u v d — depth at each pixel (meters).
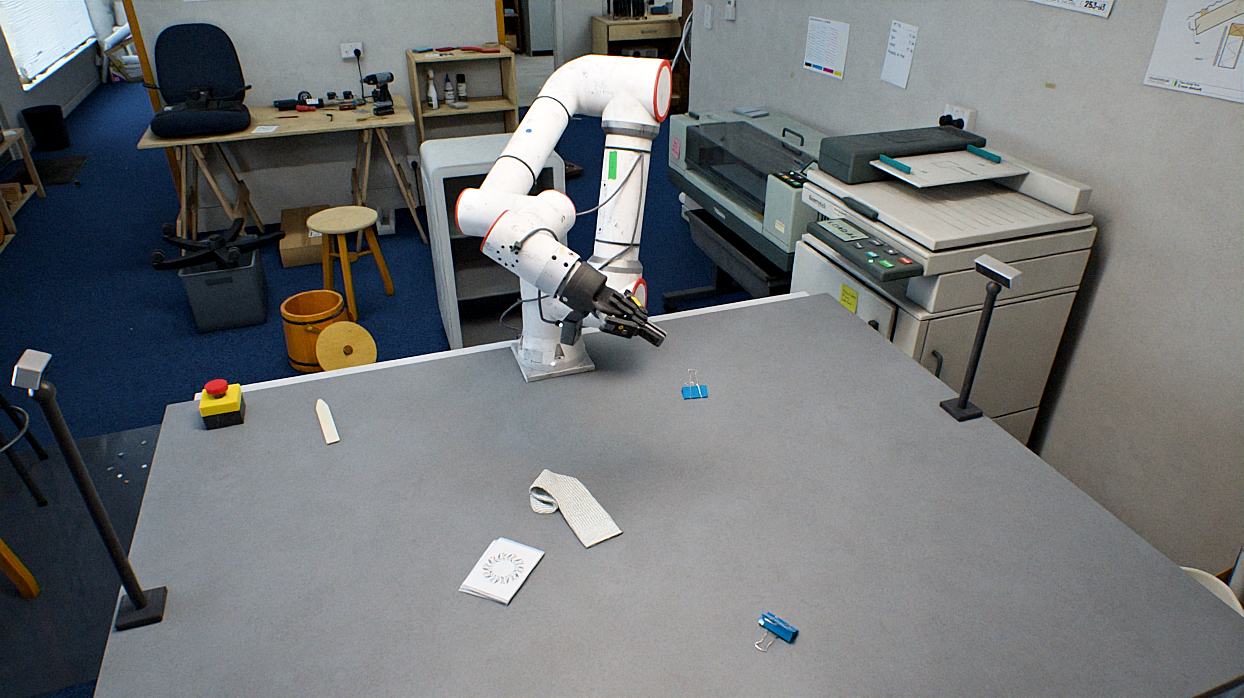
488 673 1.037
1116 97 2.034
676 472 1.399
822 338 1.820
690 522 1.289
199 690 1.009
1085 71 2.106
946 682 1.027
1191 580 1.179
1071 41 2.129
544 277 1.198
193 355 3.411
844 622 1.113
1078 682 1.026
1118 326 2.150
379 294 3.933
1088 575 1.189
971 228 1.934
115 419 2.995
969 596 1.154
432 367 1.701
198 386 3.199
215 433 1.490
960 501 1.335
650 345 1.788
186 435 1.484
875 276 1.888
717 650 1.071
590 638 1.087
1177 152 1.908
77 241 4.518
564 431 1.503
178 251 4.393
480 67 4.743
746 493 1.351
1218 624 1.107
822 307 1.955
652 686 1.022
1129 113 2.008
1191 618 1.117
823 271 2.325
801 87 3.412
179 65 4.047
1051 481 1.381
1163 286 2.004
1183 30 1.838
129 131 6.596
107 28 8.276
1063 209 2.039
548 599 1.147
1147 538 2.176
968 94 2.517
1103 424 2.251
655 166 5.771
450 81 4.722
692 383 1.652
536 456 1.437
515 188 1.343
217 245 3.565
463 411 1.559
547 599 1.147
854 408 1.575
